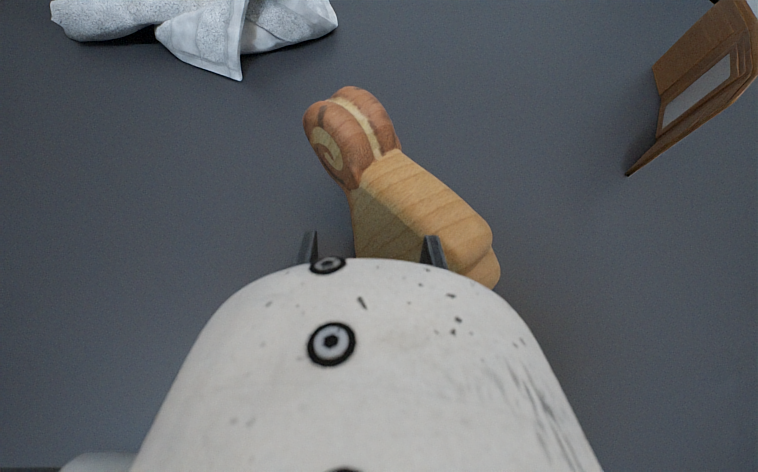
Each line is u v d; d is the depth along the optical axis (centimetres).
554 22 36.9
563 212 24.1
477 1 37.2
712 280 22.7
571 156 27.0
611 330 20.1
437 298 5.4
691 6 42.8
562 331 19.7
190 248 19.6
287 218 21.3
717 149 29.5
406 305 5.1
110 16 24.5
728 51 25.8
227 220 20.7
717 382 19.3
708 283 22.5
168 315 17.7
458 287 5.9
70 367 16.0
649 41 37.3
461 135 26.7
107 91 24.7
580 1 40.0
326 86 27.7
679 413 18.2
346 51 30.2
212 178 22.1
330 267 5.9
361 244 18.1
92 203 20.2
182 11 25.2
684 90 29.0
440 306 5.3
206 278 18.8
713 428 18.0
